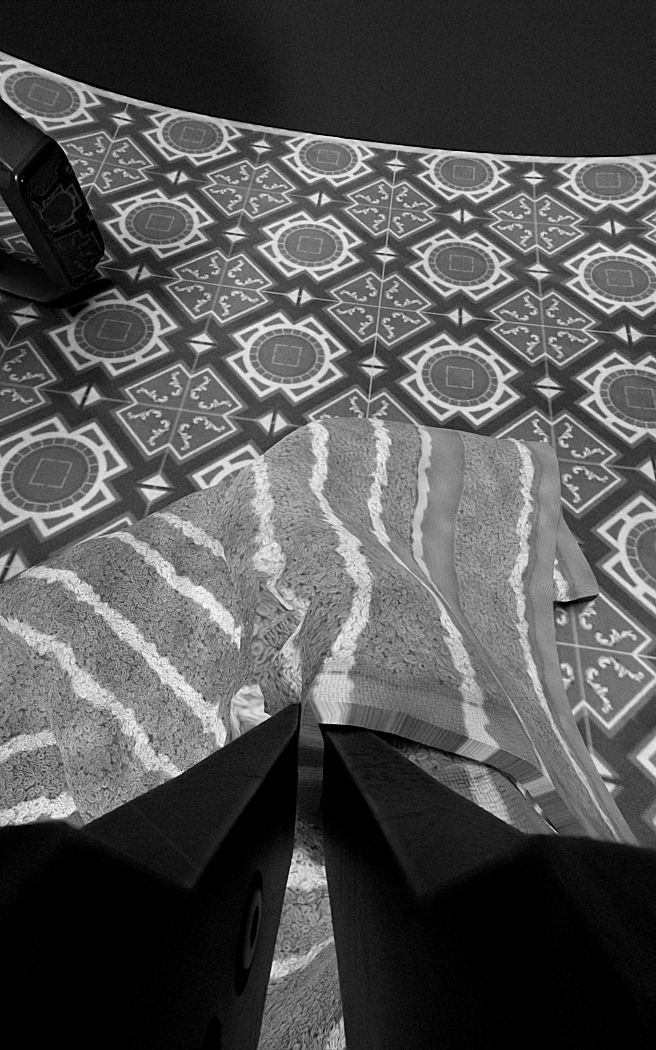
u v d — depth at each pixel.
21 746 0.156
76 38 0.326
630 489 0.222
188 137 0.328
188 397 0.234
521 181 0.324
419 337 0.260
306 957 0.106
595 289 0.281
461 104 0.319
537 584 0.177
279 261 0.281
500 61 0.305
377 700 0.082
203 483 0.213
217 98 0.331
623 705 0.180
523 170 0.329
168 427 0.226
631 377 0.253
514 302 0.275
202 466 0.217
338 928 0.070
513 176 0.326
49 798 0.150
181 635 0.164
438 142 0.334
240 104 0.331
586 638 0.190
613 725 0.177
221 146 0.326
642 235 0.302
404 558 0.146
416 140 0.334
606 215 0.310
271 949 0.070
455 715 0.086
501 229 0.303
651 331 0.268
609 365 0.256
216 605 0.169
